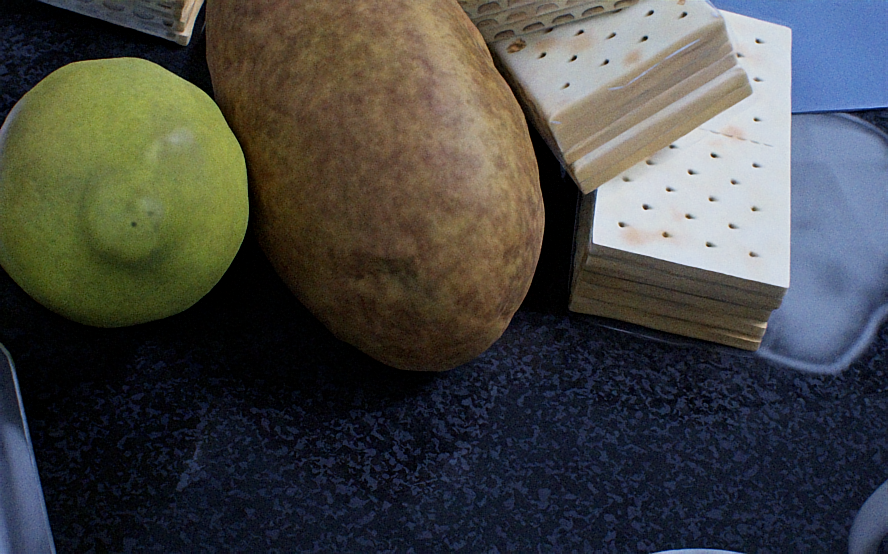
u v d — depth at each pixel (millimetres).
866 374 494
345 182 430
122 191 396
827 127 558
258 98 443
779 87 522
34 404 439
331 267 436
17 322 454
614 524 446
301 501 434
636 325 491
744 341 489
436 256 428
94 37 527
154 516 424
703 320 487
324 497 436
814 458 471
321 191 433
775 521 455
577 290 485
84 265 408
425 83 432
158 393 448
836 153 551
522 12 489
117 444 436
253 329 466
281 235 443
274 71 441
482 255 431
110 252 396
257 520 428
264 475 437
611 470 457
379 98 430
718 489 459
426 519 437
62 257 409
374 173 427
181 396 448
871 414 485
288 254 444
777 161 502
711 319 486
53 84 423
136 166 403
